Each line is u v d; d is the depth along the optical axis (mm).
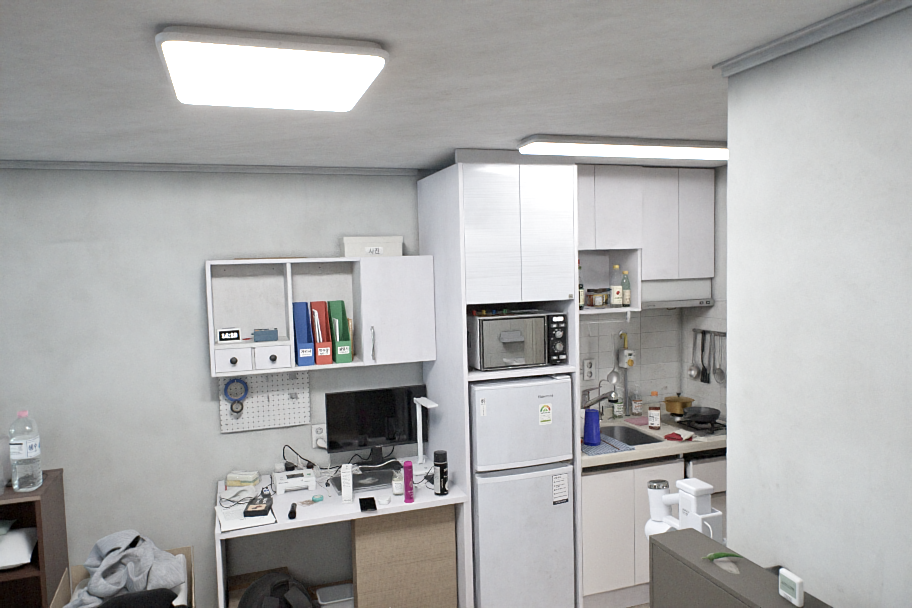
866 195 1380
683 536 1746
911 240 1294
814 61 1485
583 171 3507
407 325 3307
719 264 3812
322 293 3415
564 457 3167
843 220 1434
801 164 1531
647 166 3691
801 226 1540
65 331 3057
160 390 3204
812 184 1505
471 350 3185
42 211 2999
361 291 3225
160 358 3195
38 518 2567
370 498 2984
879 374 1372
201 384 3263
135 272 3138
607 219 3572
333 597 3202
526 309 3670
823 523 1522
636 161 3484
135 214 3123
